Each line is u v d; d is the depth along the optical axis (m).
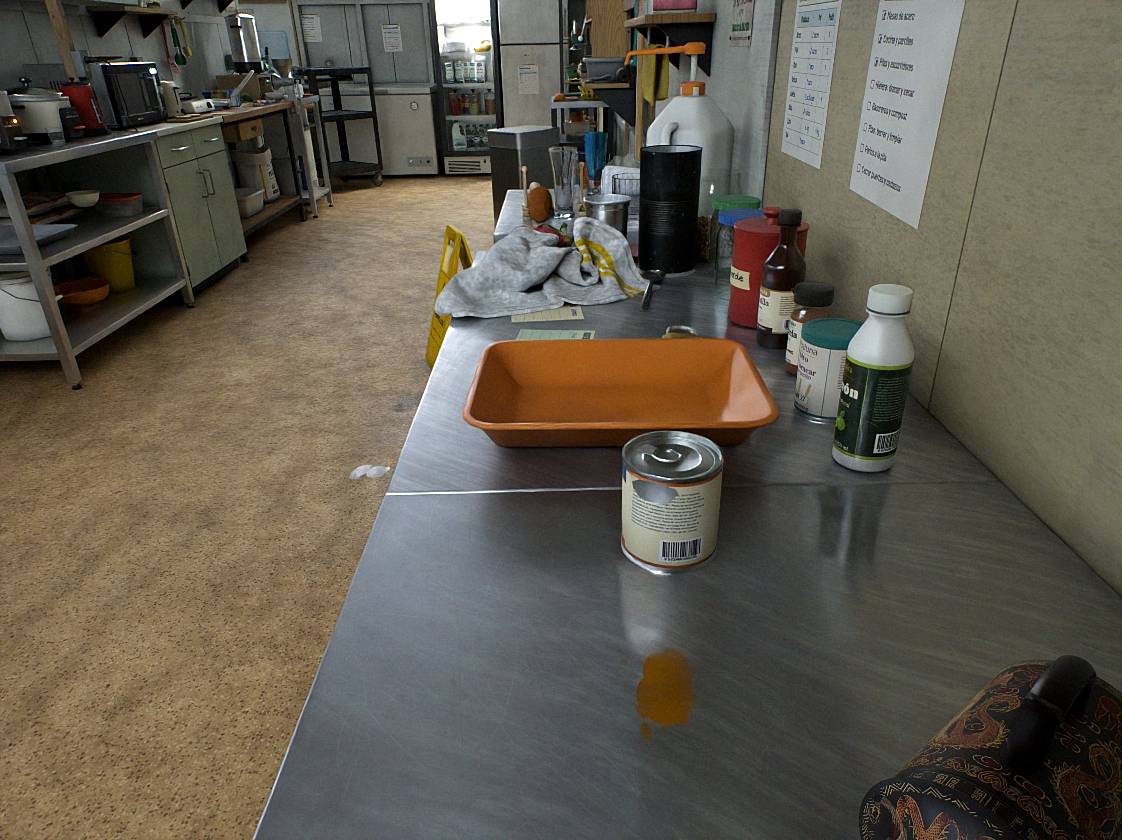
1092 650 0.498
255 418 2.884
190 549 2.136
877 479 0.692
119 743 1.549
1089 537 0.578
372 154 7.932
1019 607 0.536
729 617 0.531
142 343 3.649
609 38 4.178
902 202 0.871
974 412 0.730
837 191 1.072
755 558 0.590
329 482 2.446
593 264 1.291
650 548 0.571
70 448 2.698
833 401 0.782
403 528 0.637
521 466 0.726
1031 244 0.639
